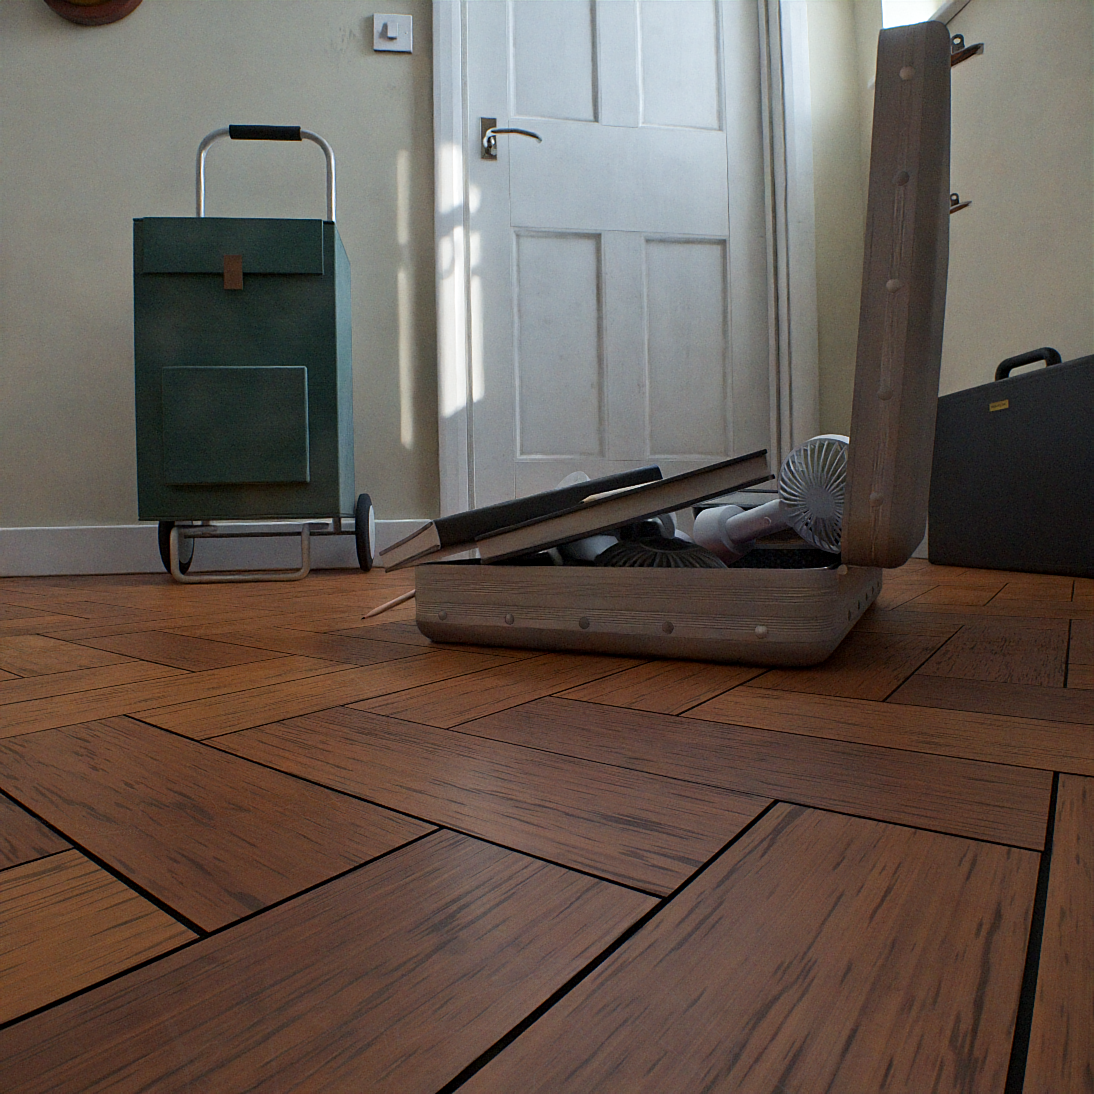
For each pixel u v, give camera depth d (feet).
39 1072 0.380
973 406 4.017
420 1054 0.403
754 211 5.907
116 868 0.630
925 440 1.537
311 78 5.119
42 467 4.935
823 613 1.413
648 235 5.794
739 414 5.933
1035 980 0.456
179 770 0.897
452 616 1.795
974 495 4.032
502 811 0.761
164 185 4.997
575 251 5.741
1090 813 0.701
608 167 5.725
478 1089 0.376
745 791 0.801
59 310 4.921
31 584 4.182
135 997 0.450
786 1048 0.400
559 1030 0.422
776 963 0.482
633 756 0.933
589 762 0.912
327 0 5.117
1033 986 0.450
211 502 4.037
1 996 0.445
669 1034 0.416
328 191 4.774
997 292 4.341
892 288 1.296
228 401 3.990
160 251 3.928
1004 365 3.939
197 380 3.962
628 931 0.539
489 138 5.465
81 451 4.970
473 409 5.626
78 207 4.918
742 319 5.916
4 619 2.482
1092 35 3.537
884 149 1.294
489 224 5.604
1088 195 3.647
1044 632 1.808
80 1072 0.382
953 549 4.234
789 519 2.196
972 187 4.504
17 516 4.919
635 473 2.022
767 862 0.631
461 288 5.280
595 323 5.780
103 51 4.906
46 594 3.478
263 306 4.043
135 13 4.928
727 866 0.626
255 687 1.371
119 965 0.484
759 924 0.532
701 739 0.999
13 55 4.817
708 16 5.846
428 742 1.010
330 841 0.691
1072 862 0.603
